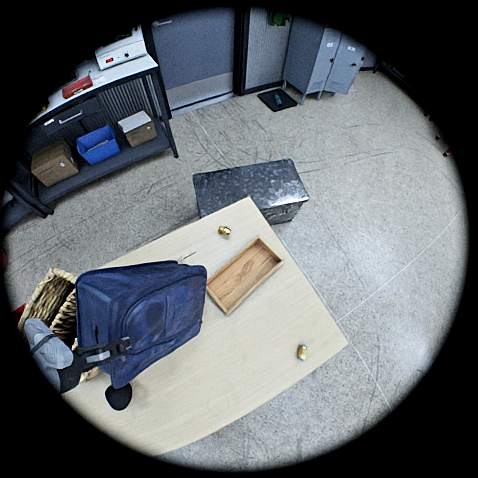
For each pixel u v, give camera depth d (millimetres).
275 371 700
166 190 1896
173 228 1745
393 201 1920
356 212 1853
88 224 1742
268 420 1218
